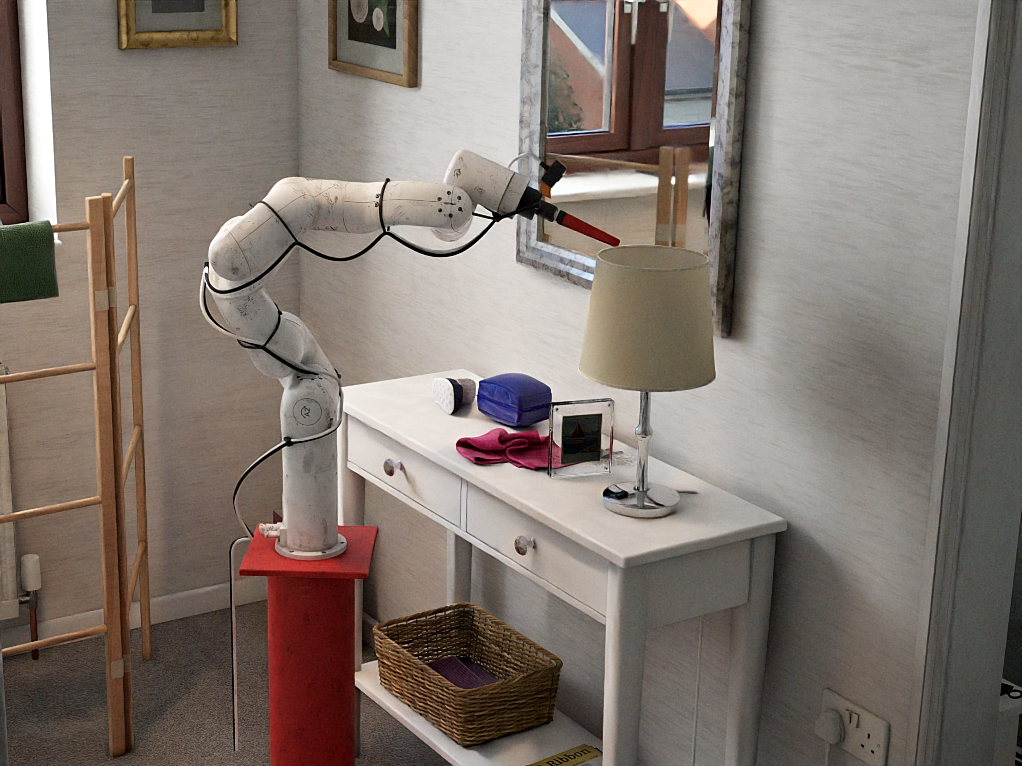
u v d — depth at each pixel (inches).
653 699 129.52
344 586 121.34
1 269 127.91
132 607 167.97
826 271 107.89
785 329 111.77
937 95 98.42
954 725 105.23
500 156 136.87
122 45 153.27
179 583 170.77
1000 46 93.73
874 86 102.38
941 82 98.05
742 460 117.14
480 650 150.00
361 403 134.11
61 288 156.65
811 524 112.22
